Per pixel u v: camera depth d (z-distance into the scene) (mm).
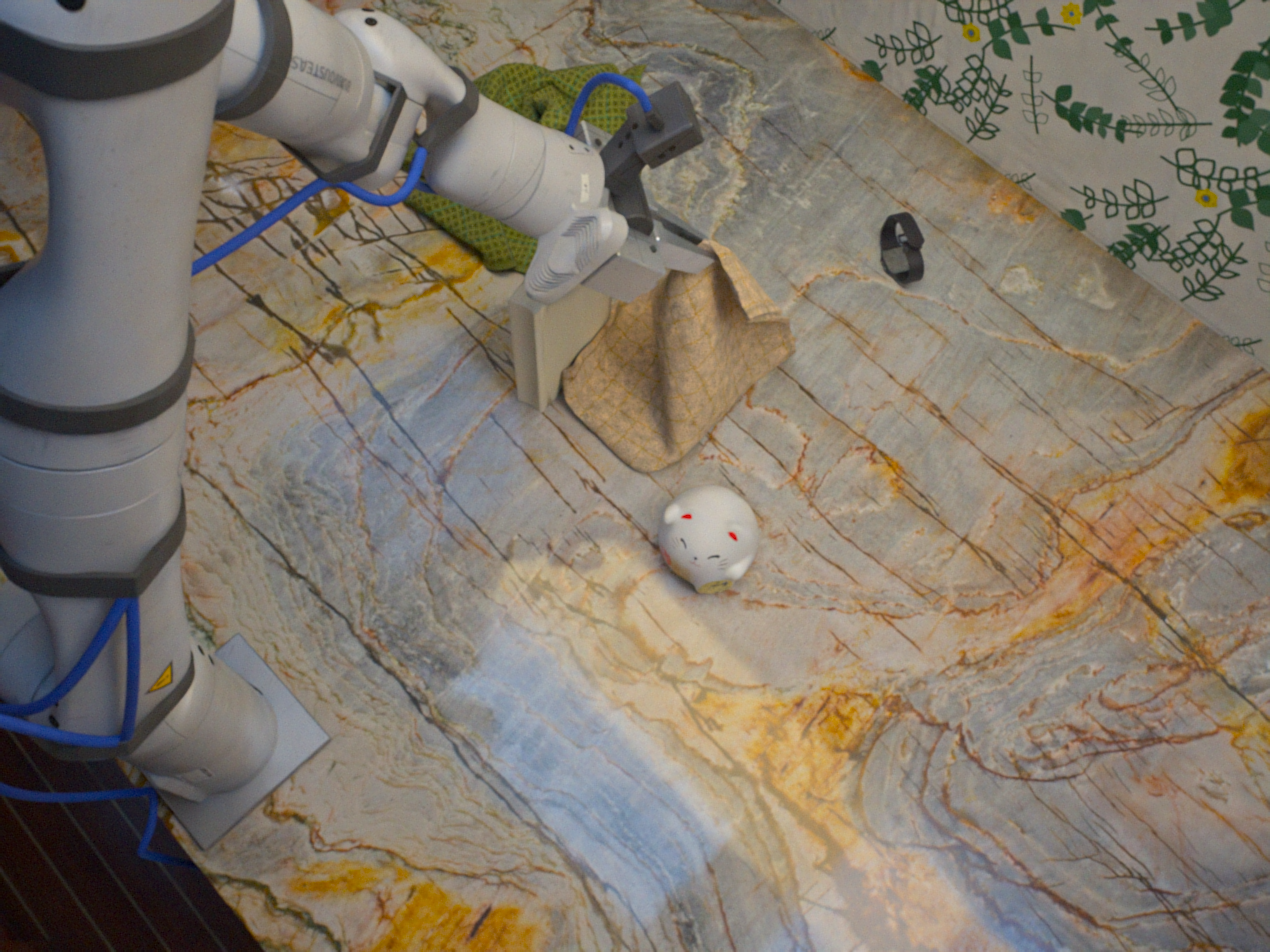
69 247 371
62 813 1620
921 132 1215
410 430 1029
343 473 1007
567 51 1239
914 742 929
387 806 886
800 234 1147
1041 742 934
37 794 783
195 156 392
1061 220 1172
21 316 403
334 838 873
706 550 914
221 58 383
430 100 669
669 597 972
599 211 715
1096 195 1120
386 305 1085
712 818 894
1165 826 909
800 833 893
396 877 863
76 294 387
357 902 854
